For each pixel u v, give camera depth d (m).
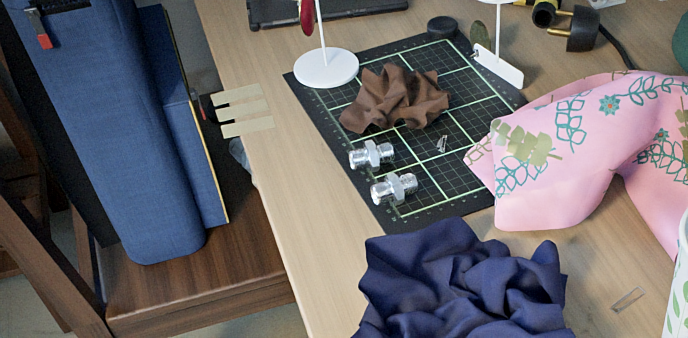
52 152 0.845
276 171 0.615
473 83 0.674
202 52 1.582
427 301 0.521
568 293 0.527
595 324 0.510
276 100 0.673
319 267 0.549
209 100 1.175
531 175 0.551
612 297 0.524
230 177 1.064
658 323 0.509
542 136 0.541
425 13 0.751
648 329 0.506
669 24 0.726
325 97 0.669
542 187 0.548
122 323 0.926
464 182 0.596
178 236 0.941
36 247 0.803
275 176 0.611
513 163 0.556
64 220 1.673
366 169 0.609
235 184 1.055
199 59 1.591
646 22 0.729
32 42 0.712
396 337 0.504
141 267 0.965
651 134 0.546
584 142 0.532
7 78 1.488
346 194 0.596
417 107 0.636
